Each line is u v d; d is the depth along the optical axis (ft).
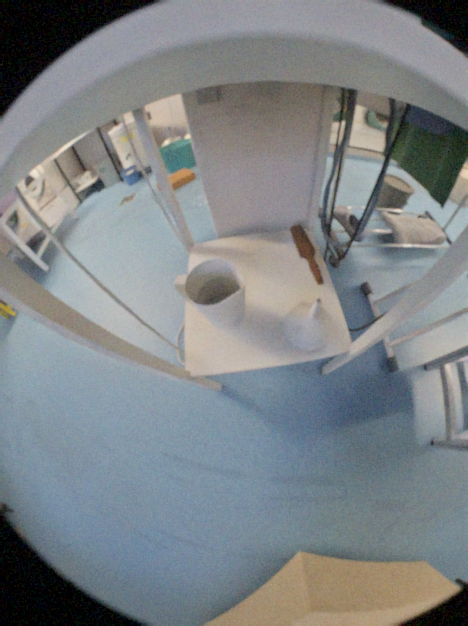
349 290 2.922
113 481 1.633
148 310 2.837
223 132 1.048
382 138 4.422
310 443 2.044
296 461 1.950
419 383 2.266
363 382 2.338
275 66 0.165
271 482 1.834
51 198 3.808
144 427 2.082
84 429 1.937
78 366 2.396
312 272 1.652
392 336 2.589
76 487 1.390
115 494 1.530
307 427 2.133
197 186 4.428
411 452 1.850
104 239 3.780
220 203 1.686
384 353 2.489
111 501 1.449
